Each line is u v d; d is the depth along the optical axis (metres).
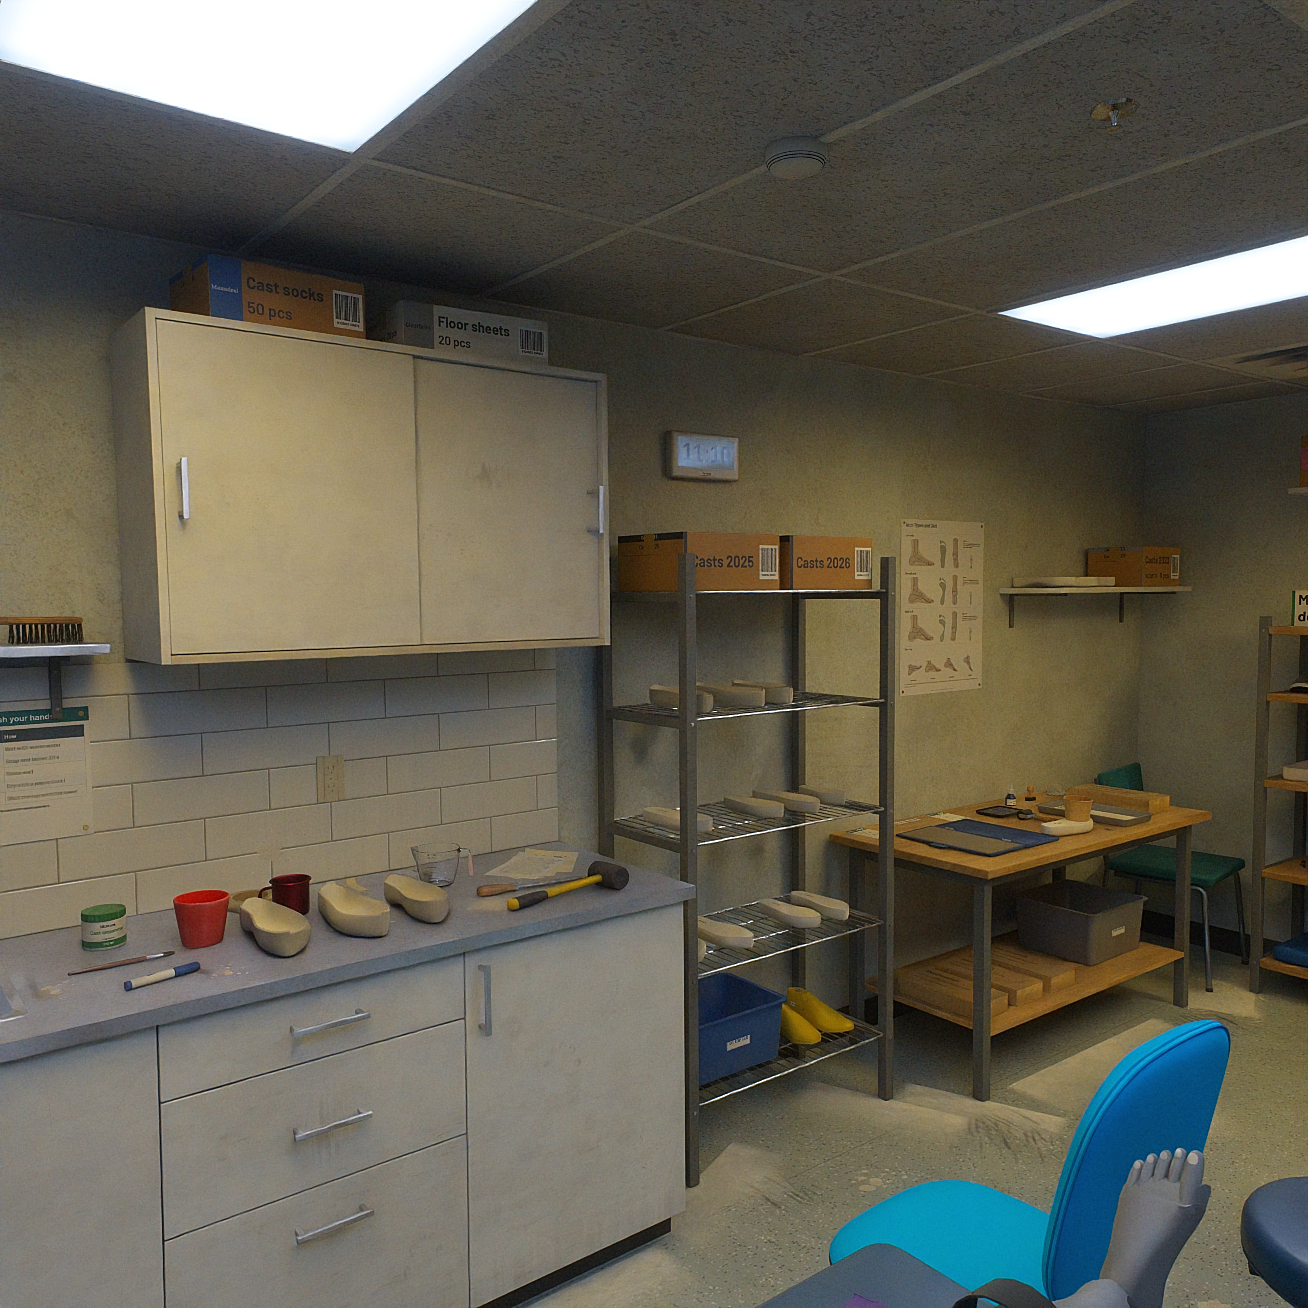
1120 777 4.778
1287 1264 1.776
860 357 3.697
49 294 2.323
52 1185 1.853
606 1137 2.563
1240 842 4.807
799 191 2.161
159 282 2.451
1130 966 4.054
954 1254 1.901
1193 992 4.393
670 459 3.324
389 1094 2.218
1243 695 4.763
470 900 2.555
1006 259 2.624
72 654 2.229
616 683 3.277
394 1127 2.229
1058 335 3.418
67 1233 1.872
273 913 2.370
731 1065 3.159
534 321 2.693
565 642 2.777
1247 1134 3.268
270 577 2.316
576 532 2.806
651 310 3.055
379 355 2.438
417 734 2.865
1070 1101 3.468
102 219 2.309
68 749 2.365
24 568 2.319
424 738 2.878
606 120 1.830
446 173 2.055
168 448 2.181
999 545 4.411
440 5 1.462
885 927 3.428
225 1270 2.037
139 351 2.193
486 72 1.663
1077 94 1.762
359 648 2.442
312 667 2.684
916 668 4.128
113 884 2.437
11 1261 1.824
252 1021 2.040
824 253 2.557
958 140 1.930
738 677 3.579
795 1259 2.663
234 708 2.576
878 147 1.954
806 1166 3.084
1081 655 4.819
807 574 3.213
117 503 2.420
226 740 2.568
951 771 4.297
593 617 2.852
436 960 2.266
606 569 2.843
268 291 2.309
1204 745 4.905
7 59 1.616
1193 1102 1.715
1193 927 4.986
